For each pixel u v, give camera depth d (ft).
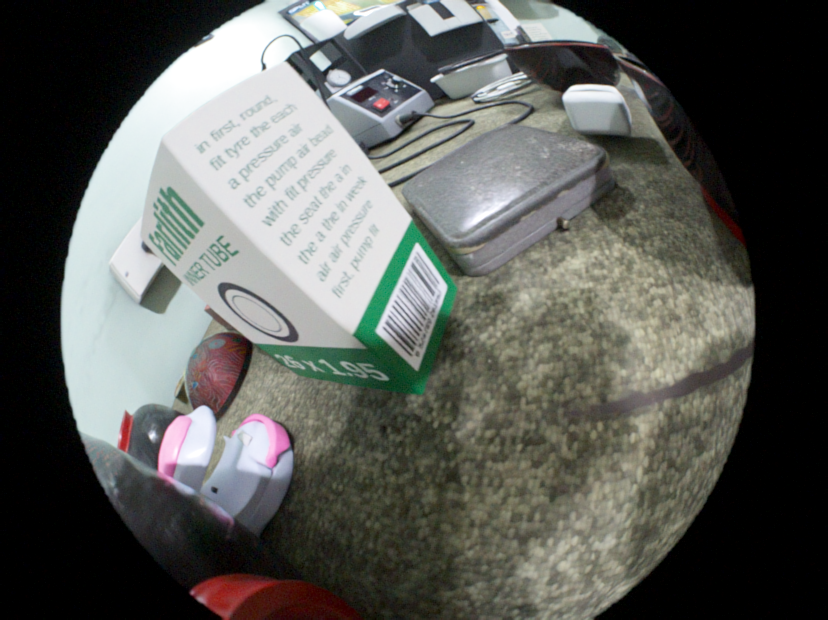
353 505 0.281
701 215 0.213
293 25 1.445
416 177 0.543
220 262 0.227
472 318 0.353
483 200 0.369
